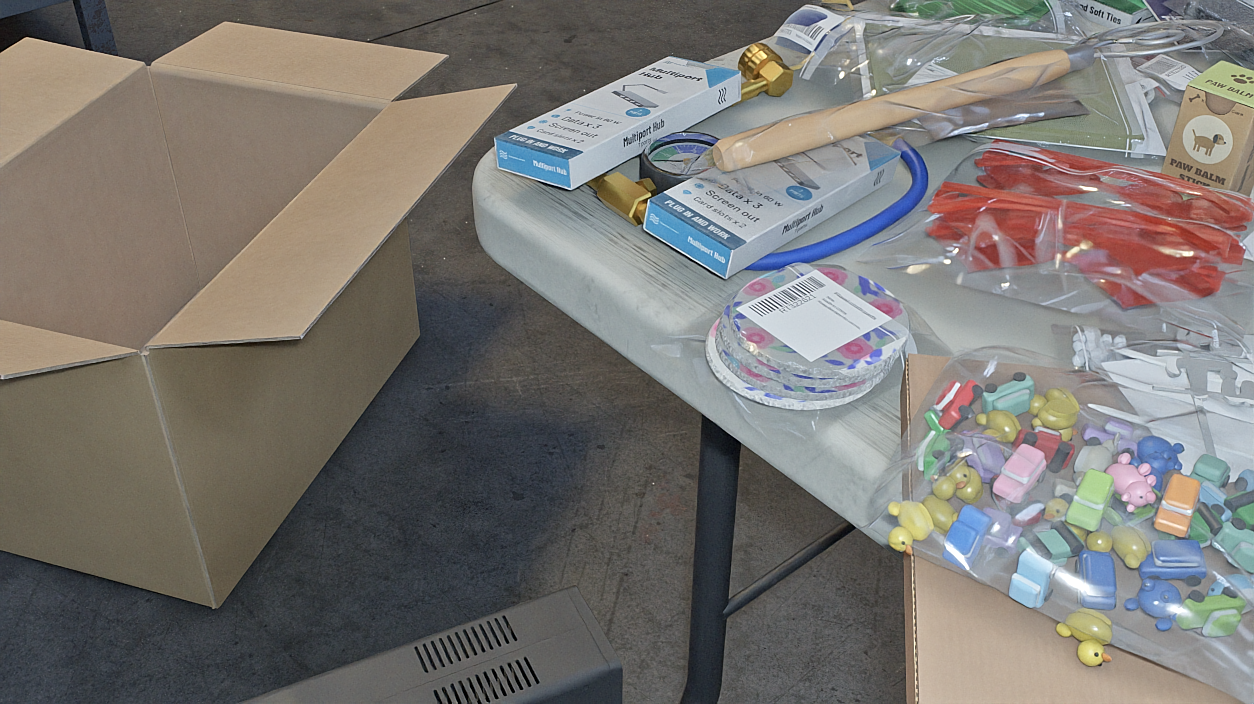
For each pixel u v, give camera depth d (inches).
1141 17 34.75
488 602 56.88
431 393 68.15
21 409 51.93
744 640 55.32
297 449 60.51
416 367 69.87
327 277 48.17
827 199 26.41
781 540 59.96
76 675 53.62
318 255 50.09
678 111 28.71
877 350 22.64
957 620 17.64
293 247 51.42
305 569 58.33
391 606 56.66
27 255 60.70
